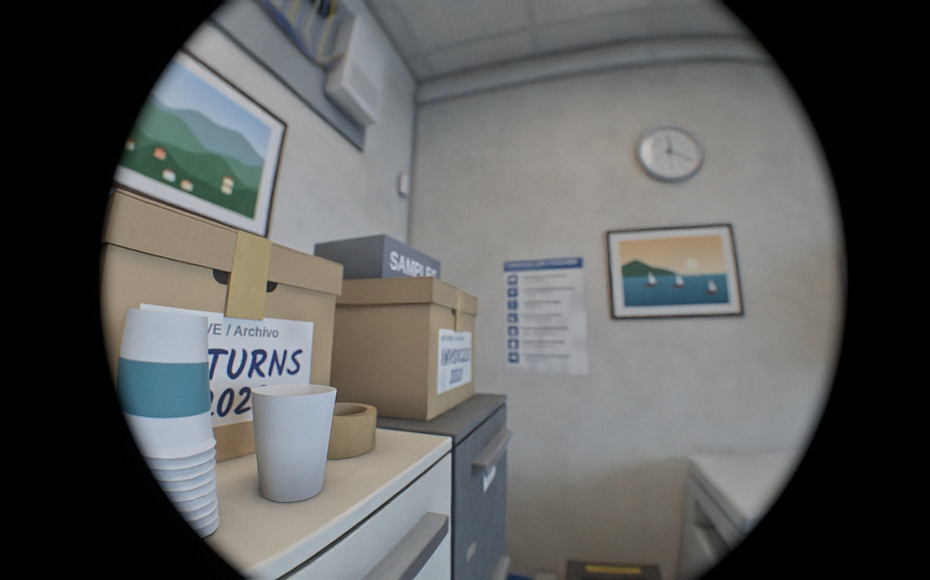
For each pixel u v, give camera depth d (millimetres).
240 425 339
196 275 306
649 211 1387
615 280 1373
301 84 991
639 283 1342
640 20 1415
